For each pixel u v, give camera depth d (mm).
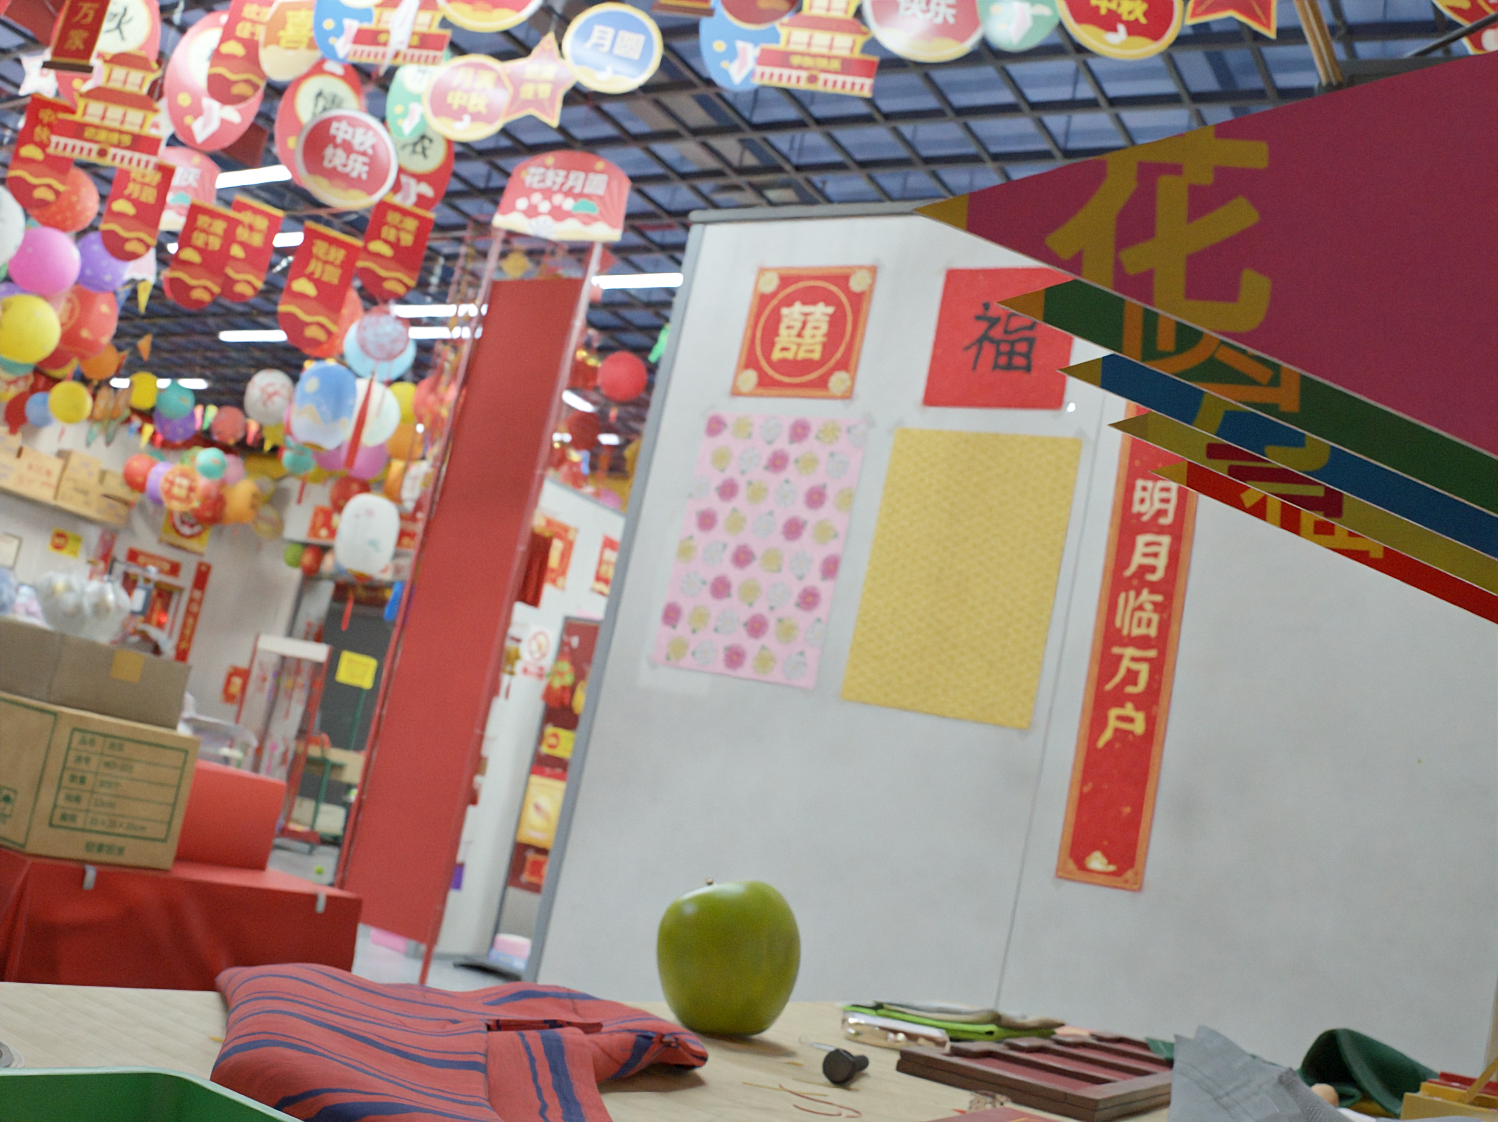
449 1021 624
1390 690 2675
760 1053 857
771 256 3655
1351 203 231
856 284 3504
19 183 4057
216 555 13227
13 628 2032
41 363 8701
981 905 2972
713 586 3493
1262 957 2671
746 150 5577
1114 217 236
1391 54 5498
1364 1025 2549
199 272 4602
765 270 3651
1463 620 2638
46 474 11401
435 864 5382
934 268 3408
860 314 3477
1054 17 3115
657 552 3602
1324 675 2744
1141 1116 886
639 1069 686
